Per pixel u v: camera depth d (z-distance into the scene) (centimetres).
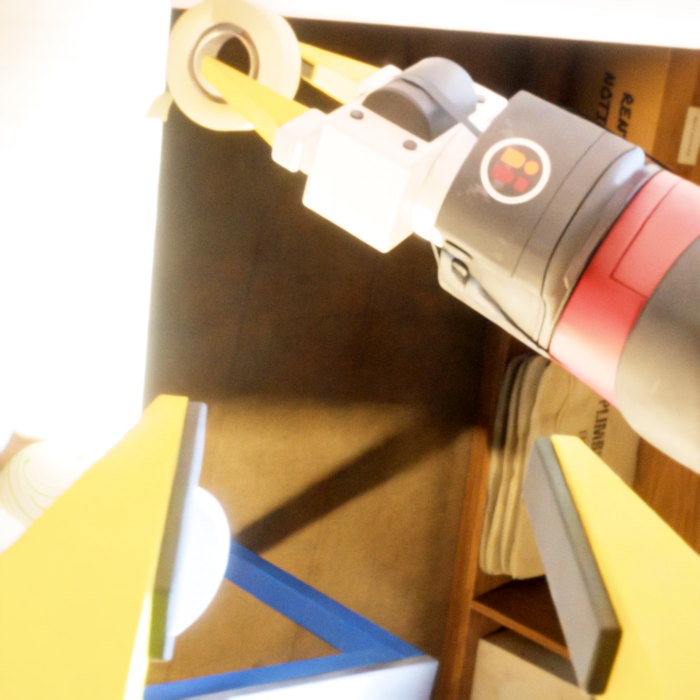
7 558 9.2
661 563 10.4
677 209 41.4
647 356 40.5
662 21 49.6
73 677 8.0
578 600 10.4
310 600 120.0
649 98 203.1
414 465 224.5
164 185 170.2
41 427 60.9
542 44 214.8
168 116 167.8
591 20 54.6
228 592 199.0
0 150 55.7
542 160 39.7
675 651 9.2
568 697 221.4
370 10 69.5
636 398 41.6
